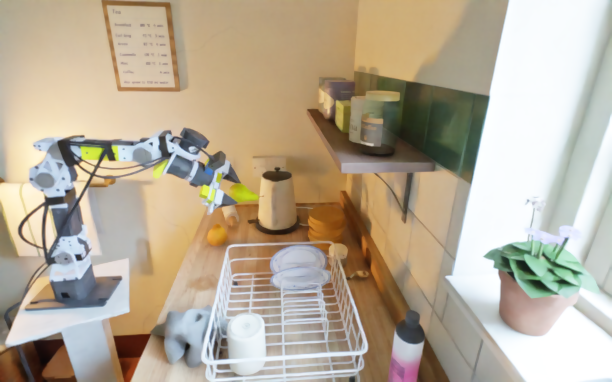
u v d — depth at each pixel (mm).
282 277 867
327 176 1499
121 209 1466
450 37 611
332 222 1126
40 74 1242
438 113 661
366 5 1149
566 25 476
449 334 638
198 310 770
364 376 704
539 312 459
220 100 1336
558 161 556
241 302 909
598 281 557
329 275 852
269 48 1282
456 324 608
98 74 1261
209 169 886
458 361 604
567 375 426
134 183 1428
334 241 1157
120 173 1407
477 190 562
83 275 919
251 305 898
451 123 613
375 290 964
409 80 798
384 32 970
